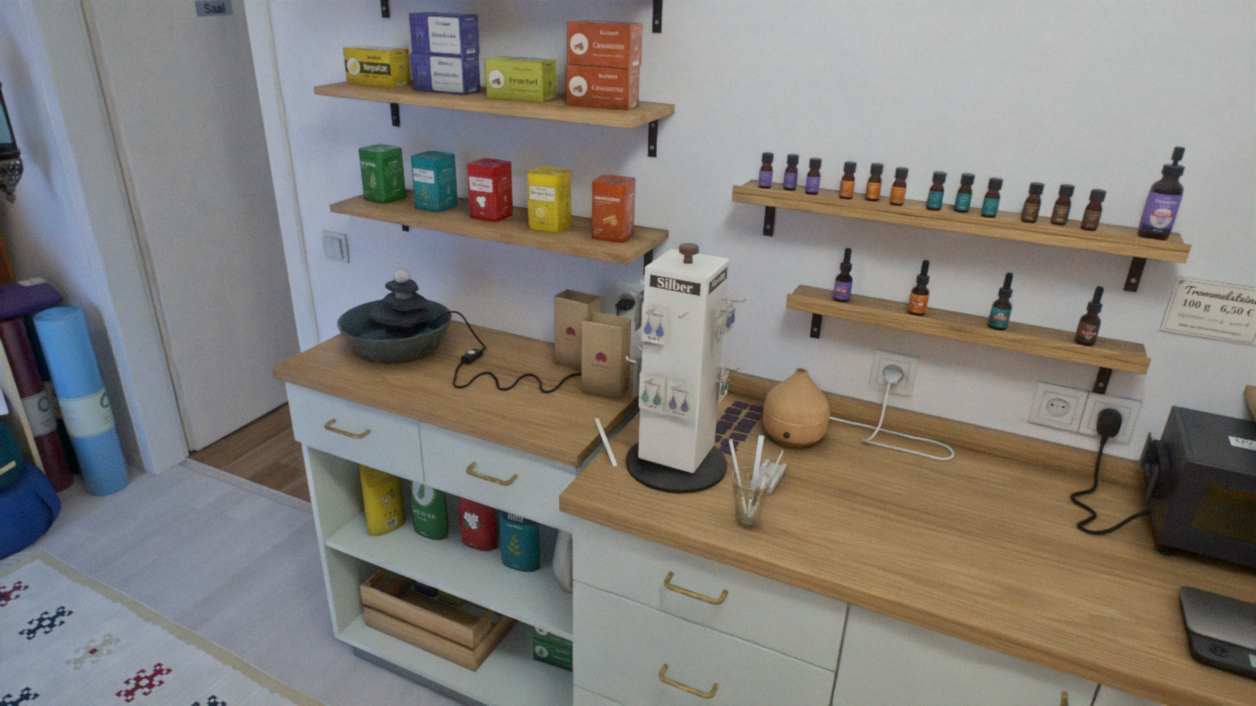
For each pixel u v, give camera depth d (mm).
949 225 1381
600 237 1668
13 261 2945
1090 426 1508
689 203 1704
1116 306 1424
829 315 1556
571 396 1735
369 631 2212
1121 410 1474
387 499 2064
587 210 1818
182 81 2814
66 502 2884
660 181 1714
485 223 1763
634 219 1697
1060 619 1191
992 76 1375
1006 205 1440
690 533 1355
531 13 1699
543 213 1708
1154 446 1402
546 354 1919
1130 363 1356
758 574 1315
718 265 1361
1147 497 1327
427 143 1941
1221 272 1337
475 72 1708
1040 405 1535
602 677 1612
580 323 1796
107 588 2491
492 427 1613
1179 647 1146
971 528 1382
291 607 2438
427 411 1666
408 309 1917
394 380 1786
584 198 1810
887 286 1587
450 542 2074
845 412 1698
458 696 2128
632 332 1888
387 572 2344
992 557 1314
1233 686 1084
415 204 1854
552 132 1782
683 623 1461
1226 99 1249
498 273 1995
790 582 1293
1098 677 1123
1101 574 1282
